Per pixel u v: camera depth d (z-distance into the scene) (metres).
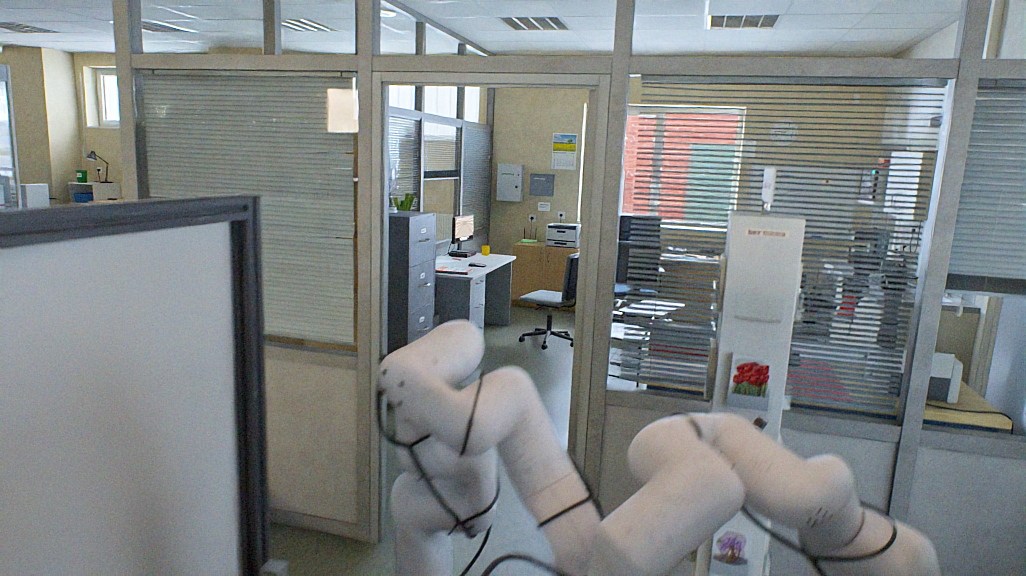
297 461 3.099
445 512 1.084
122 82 2.987
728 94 7.481
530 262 7.906
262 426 1.296
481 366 5.683
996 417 2.411
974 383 4.366
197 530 1.198
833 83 2.294
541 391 5.136
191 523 1.181
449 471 1.047
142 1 5.924
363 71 2.685
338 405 2.992
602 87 2.456
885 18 5.318
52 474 0.902
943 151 2.232
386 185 2.774
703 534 0.721
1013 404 2.546
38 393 0.872
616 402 2.645
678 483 0.732
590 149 2.589
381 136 2.717
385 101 2.698
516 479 0.907
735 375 2.025
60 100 9.511
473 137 7.616
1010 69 2.126
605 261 2.559
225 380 1.237
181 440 1.138
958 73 2.163
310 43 7.866
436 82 2.616
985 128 2.211
